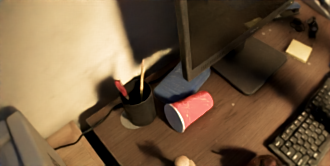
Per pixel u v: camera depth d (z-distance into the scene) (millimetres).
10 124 507
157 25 808
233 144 647
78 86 739
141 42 806
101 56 735
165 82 757
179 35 544
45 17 556
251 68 778
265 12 697
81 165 689
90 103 807
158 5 763
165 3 776
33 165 440
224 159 625
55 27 589
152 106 683
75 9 598
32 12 526
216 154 636
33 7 521
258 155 617
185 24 511
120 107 762
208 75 781
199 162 629
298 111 677
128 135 701
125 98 680
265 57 800
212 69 813
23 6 502
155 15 779
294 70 771
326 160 571
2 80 560
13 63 560
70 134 757
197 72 636
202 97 683
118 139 696
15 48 544
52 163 504
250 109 705
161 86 748
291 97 710
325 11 908
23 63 580
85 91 767
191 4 488
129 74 850
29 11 519
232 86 762
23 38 545
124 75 838
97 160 695
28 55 578
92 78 758
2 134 492
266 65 779
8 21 496
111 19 685
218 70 789
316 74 749
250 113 697
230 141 653
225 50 665
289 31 888
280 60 785
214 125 689
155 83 804
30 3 510
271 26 914
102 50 725
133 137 695
